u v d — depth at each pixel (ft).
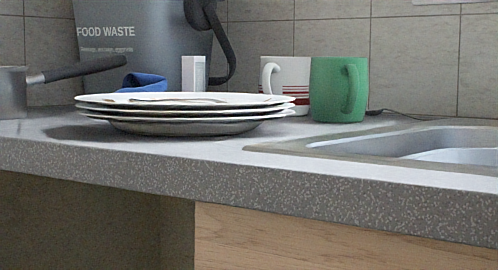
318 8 4.380
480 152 3.171
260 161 2.234
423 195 1.837
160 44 4.053
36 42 4.429
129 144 2.641
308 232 2.211
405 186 1.865
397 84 4.109
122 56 3.926
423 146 3.269
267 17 4.606
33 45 4.415
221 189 2.228
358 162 2.226
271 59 3.938
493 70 3.788
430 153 3.006
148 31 4.017
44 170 2.732
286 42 4.533
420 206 1.844
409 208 1.862
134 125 2.897
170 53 4.111
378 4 4.146
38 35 4.436
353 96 3.454
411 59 4.050
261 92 3.998
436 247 1.970
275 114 3.154
